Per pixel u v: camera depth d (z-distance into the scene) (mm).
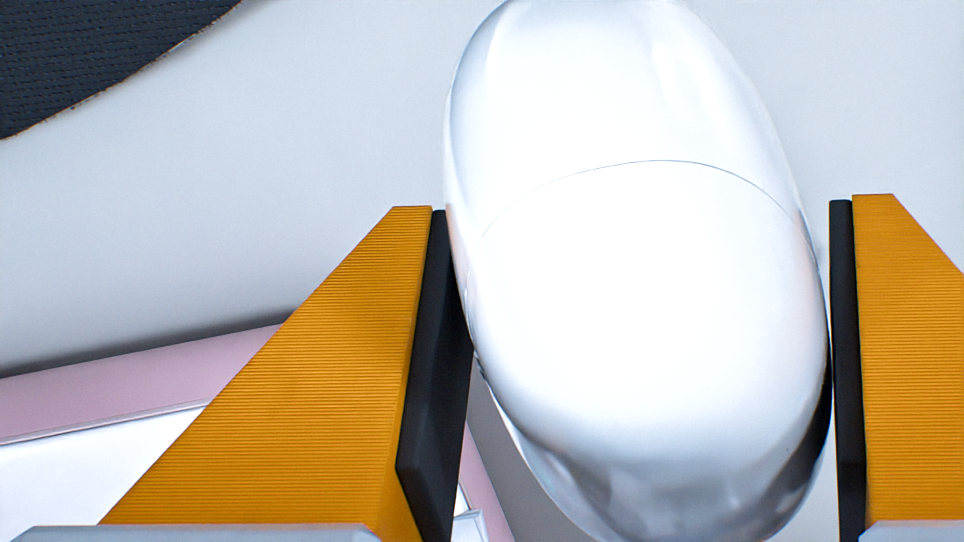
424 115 291
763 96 292
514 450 338
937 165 302
